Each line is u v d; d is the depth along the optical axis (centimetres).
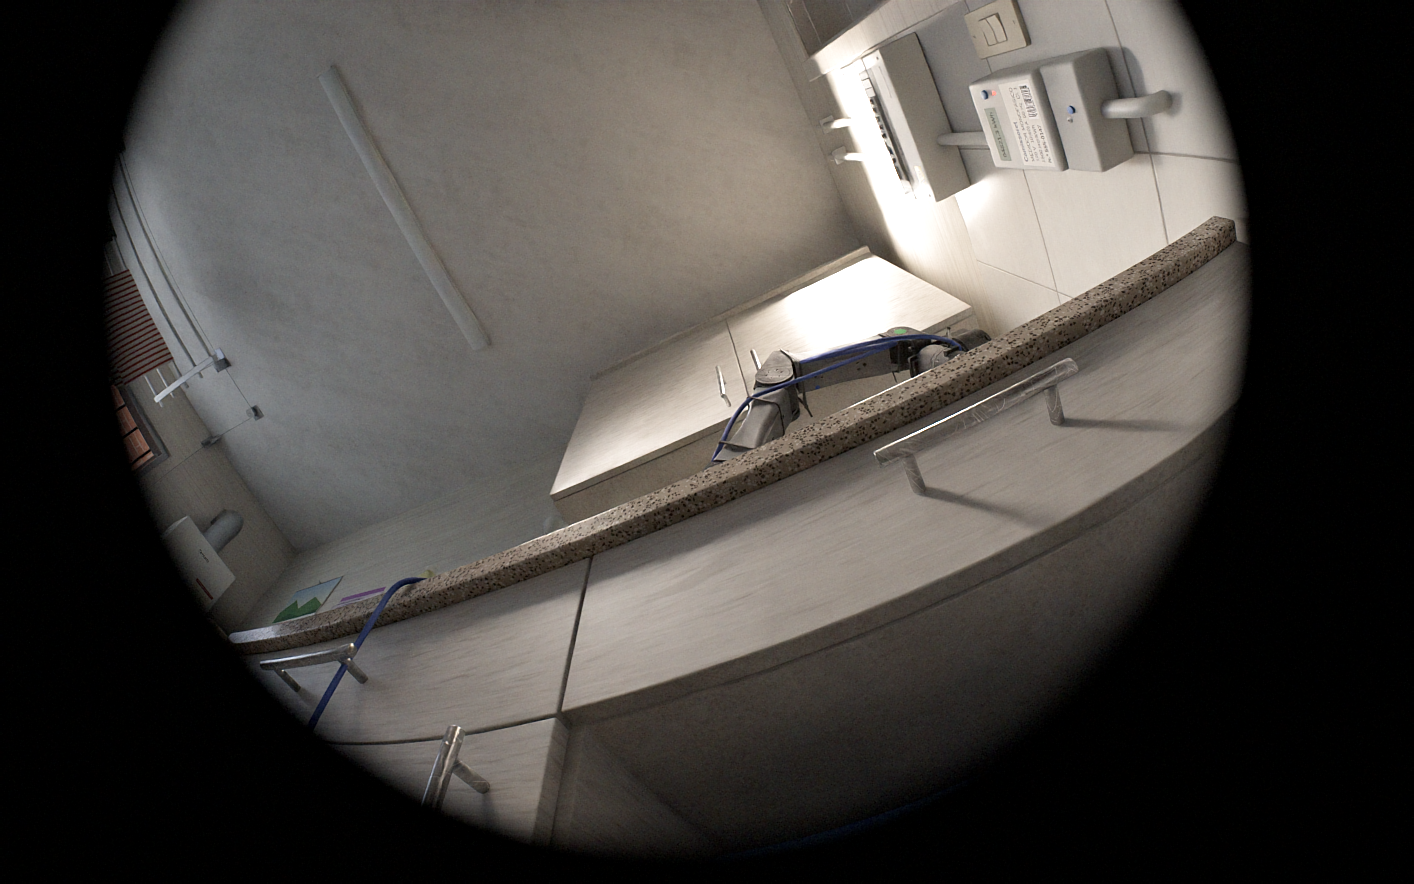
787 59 165.6
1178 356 31.0
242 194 182.3
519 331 195.8
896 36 90.7
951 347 76.7
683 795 32.3
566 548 44.2
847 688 29.0
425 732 31.7
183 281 191.4
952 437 36.7
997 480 31.1
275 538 218.4
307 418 206.7
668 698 29.4
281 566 213.9
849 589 29.4
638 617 35.0
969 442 35.3
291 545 224.8
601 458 115.0
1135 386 31.2
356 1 165.2
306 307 193.9
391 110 175.0
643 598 36.5
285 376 201.8
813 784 32.1
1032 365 39.0
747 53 170.3
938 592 27.2
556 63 171.3
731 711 29.5
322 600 169.7
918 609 27.5
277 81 171.7
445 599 46.0
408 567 168.8
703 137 177.4
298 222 185.2
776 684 28.9
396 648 42.6
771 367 85.4
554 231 185.9
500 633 39.3
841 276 147.9
